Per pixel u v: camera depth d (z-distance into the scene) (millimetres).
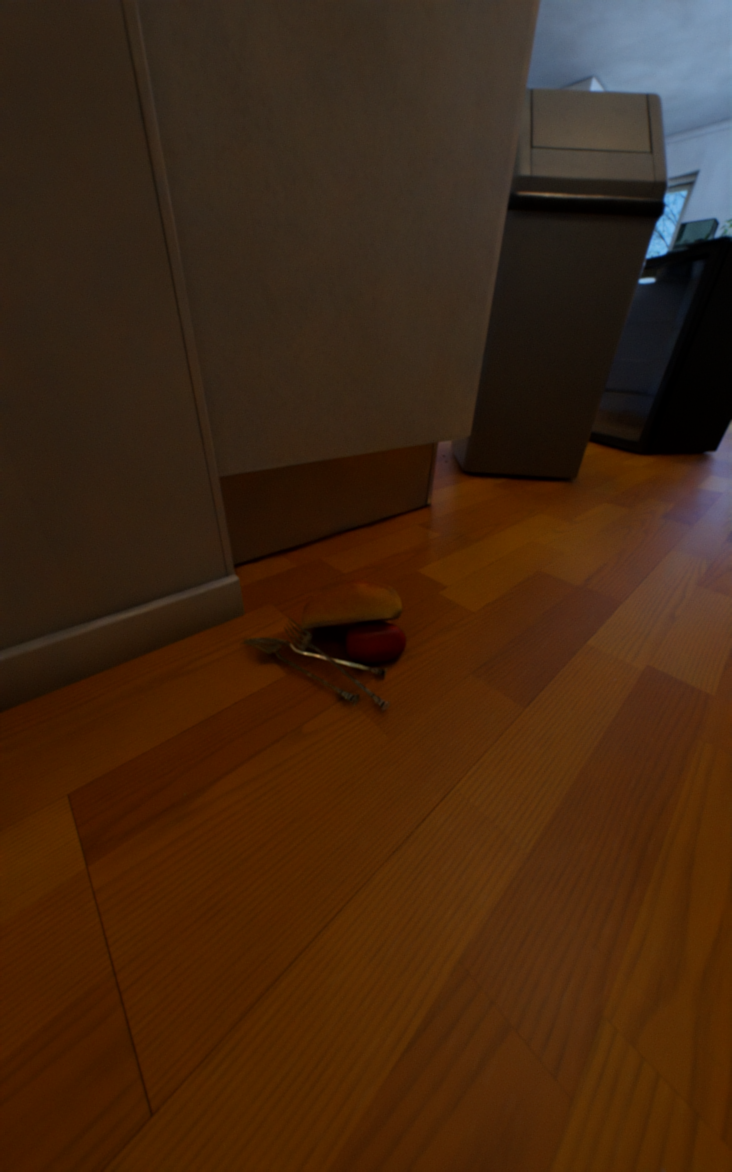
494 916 241
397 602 429
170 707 367
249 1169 163
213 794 298
